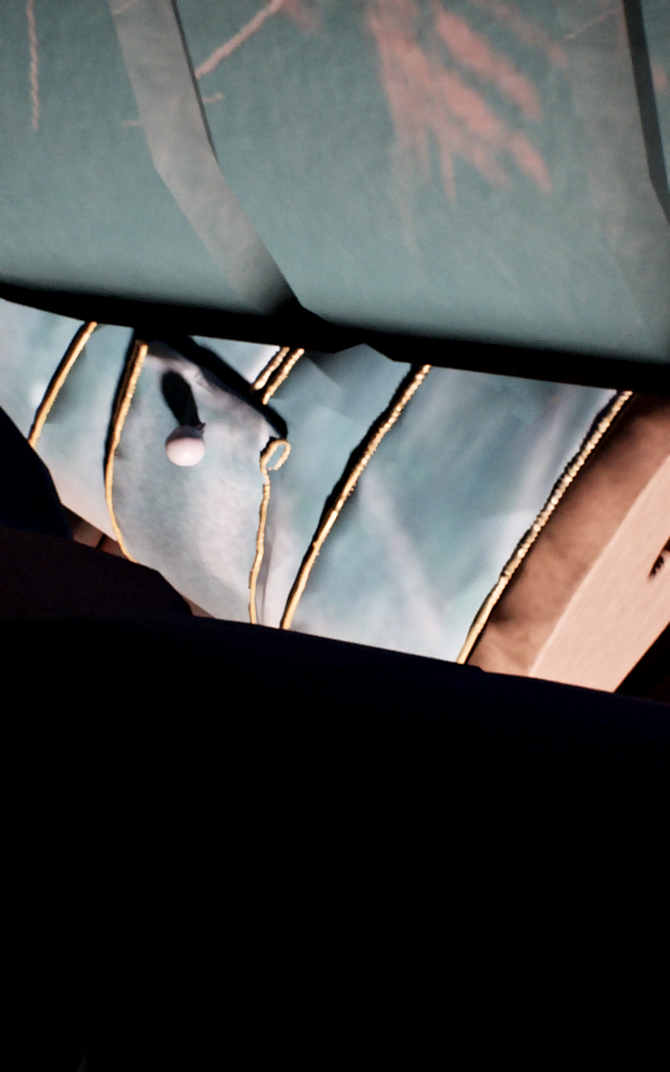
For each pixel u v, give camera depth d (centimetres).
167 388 24.8
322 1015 5.9
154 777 6.5
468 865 6.0
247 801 6.4
